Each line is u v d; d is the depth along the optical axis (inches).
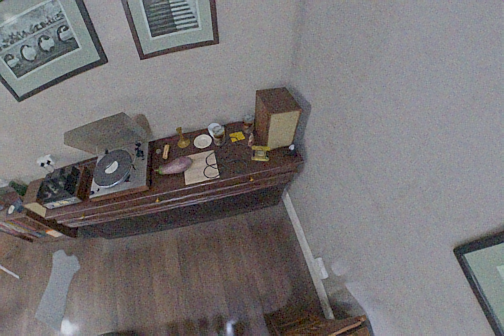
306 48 35.79
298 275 60.50
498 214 8.92
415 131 17.61
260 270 62.36
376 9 16.51
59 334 42.88
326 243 47.34
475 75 9.10
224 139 50.21
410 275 19.94
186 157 43.98
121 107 42.08
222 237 69.83
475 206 11.13
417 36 13.19
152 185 44.29
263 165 46.73
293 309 53.73
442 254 14.95
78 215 43.73
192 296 57.29
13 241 63.00
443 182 14.79
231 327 51.11
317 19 28.57
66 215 40.10
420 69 14.46
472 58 8.86
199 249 67.26
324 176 43.12
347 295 38.29
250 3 30.32
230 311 54.35
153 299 55.95
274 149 49.53
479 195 10.69
